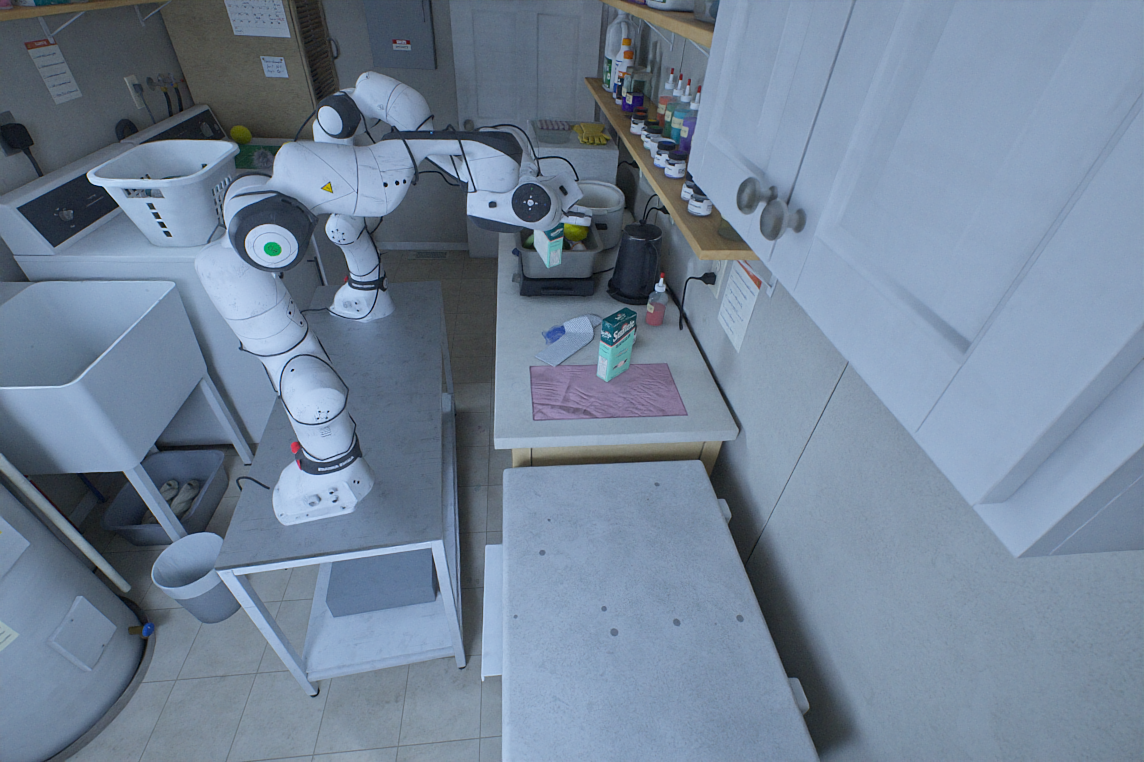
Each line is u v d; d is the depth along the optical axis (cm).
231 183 82.0
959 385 28.6
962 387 28.4
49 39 182.7
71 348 172.1
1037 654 54.1
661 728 76.6
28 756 130.7
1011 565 56.8
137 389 148.0
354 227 153.7
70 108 191.3
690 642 86.6
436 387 152.2
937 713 67.3
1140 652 45.1
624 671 82.5
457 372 273.0
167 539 183.2
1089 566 49.0
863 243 37.3
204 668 155.5
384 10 283.1
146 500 157.3
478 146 91.6
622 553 99.1
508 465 224.7
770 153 50.2
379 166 82.0
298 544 109.9
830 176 39.7
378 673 157.2
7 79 167.4
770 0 48.3
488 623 89.1
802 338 96.8
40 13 149.4
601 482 112.4
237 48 251.0
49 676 126.5
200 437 218.4
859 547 82.0
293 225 75.6
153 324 154.2
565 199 104.5
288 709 148.4
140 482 152.5
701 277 136.3
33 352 158.9
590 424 119.3
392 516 116.6
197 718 145.5
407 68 302.6
